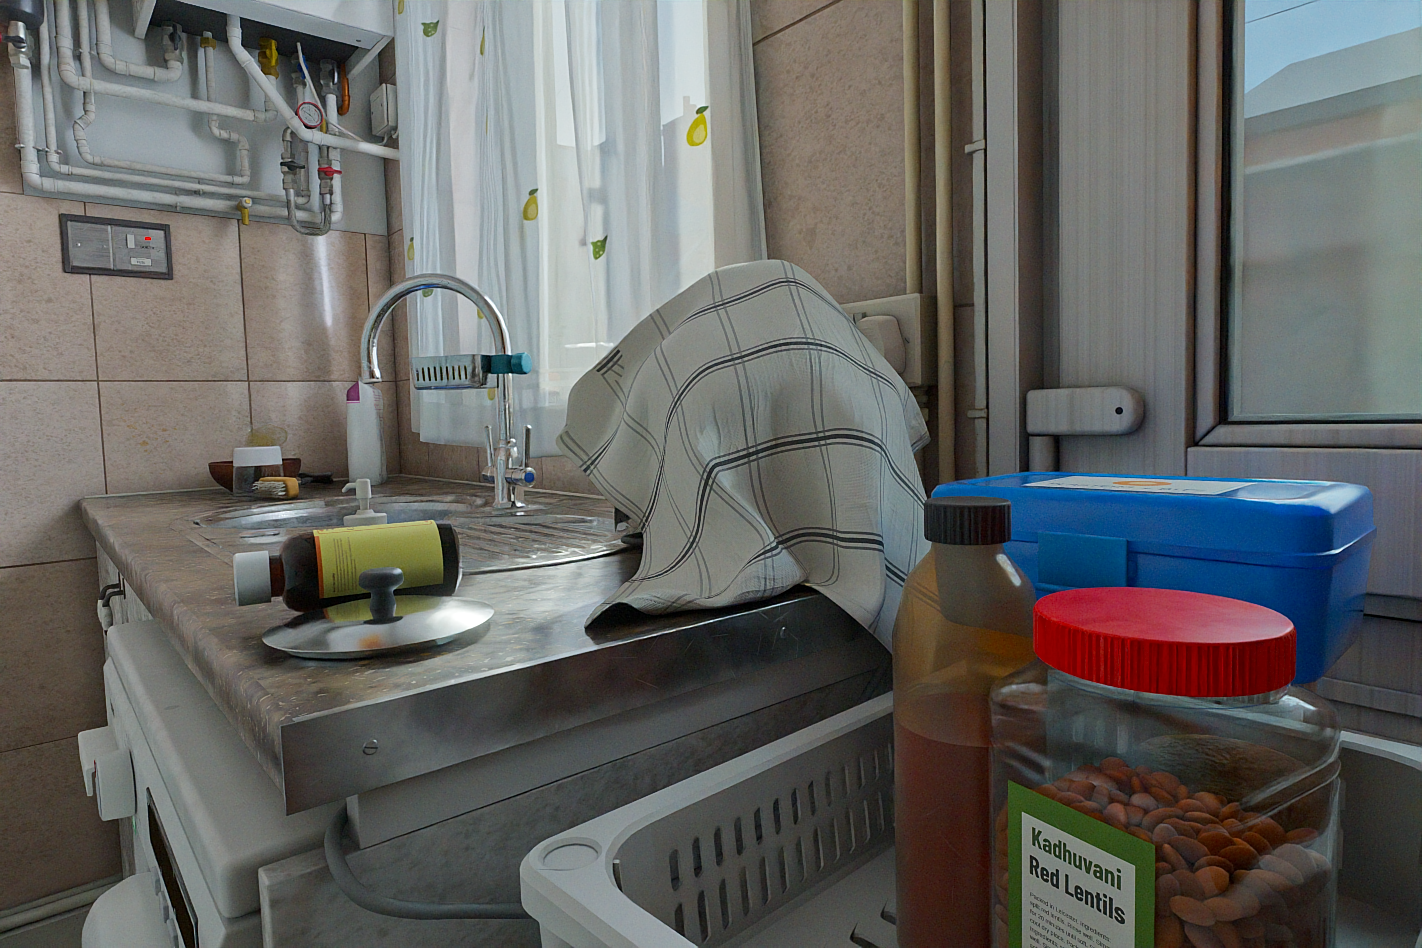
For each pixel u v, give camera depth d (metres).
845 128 0.856
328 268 1.800
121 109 1.557
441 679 0.406
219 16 1.551
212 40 1.607
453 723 0.397
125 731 0.644
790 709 0.561
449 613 0.489
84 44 1.482
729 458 0.595
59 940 1.517
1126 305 0.674
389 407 1.894
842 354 0.618
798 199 0.913
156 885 0.509
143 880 0.630
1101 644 0.294
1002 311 0.729
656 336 0.700
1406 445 0.553
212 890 0.376
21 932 1.481
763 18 0.936
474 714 0.404
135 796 0.612
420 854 0.396
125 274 1.559
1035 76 0.725
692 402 0.598
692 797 0.414
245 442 1.706
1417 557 0.543
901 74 0.800
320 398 1.797
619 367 0.699
